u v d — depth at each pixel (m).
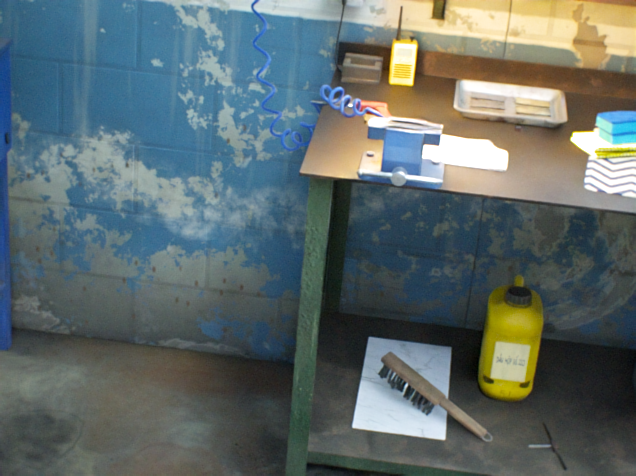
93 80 3.493
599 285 3.567
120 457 3.329
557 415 3.278
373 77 3.249
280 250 3.635
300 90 3.437
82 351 3.756
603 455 3.140
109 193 3.625
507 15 3.293
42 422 3.436
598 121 3.007
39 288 3.775
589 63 3.318
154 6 3.390
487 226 3.534
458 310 3.648
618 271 3.544
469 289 3.618
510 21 3.298
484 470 3.052
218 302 3.726
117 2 3.397
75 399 3.541
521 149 2.963
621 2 3.075
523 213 3.507
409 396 3.237
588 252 3.531
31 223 3.691
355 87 3.238
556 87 3.331
